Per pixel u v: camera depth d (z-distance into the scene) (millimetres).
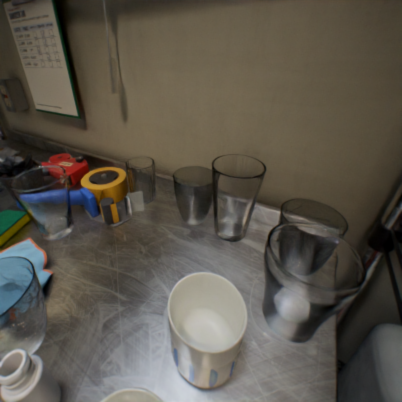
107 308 314
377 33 277
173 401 228
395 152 316
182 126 493
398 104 294
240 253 391
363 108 315
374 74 294
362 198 362
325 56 313
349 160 350
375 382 327
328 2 289
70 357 264
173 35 418
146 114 534
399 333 351
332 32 299
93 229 456
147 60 470
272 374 245
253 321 293
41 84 645
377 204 355
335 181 373
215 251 397
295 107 359
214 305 279
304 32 314
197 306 286
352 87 311
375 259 352
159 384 240
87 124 677
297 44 324
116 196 520
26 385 191
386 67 285
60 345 276
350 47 296
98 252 403
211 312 286
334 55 307
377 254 348
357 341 483
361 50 291
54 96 635
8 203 547
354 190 364
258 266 367
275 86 362
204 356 194
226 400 228
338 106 329
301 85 343
